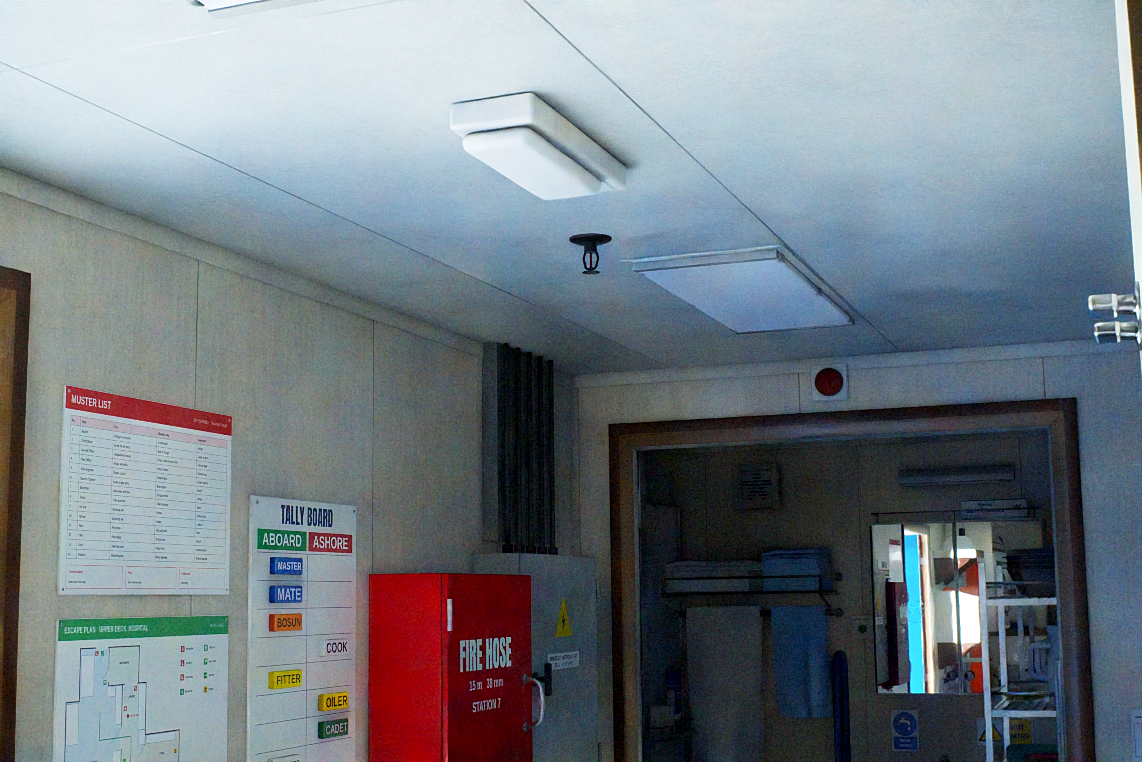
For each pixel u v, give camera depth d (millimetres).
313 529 2719
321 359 2801
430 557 3173
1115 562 3474
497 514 3419
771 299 2940
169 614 2315
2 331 1995
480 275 2763
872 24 1561
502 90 1753
